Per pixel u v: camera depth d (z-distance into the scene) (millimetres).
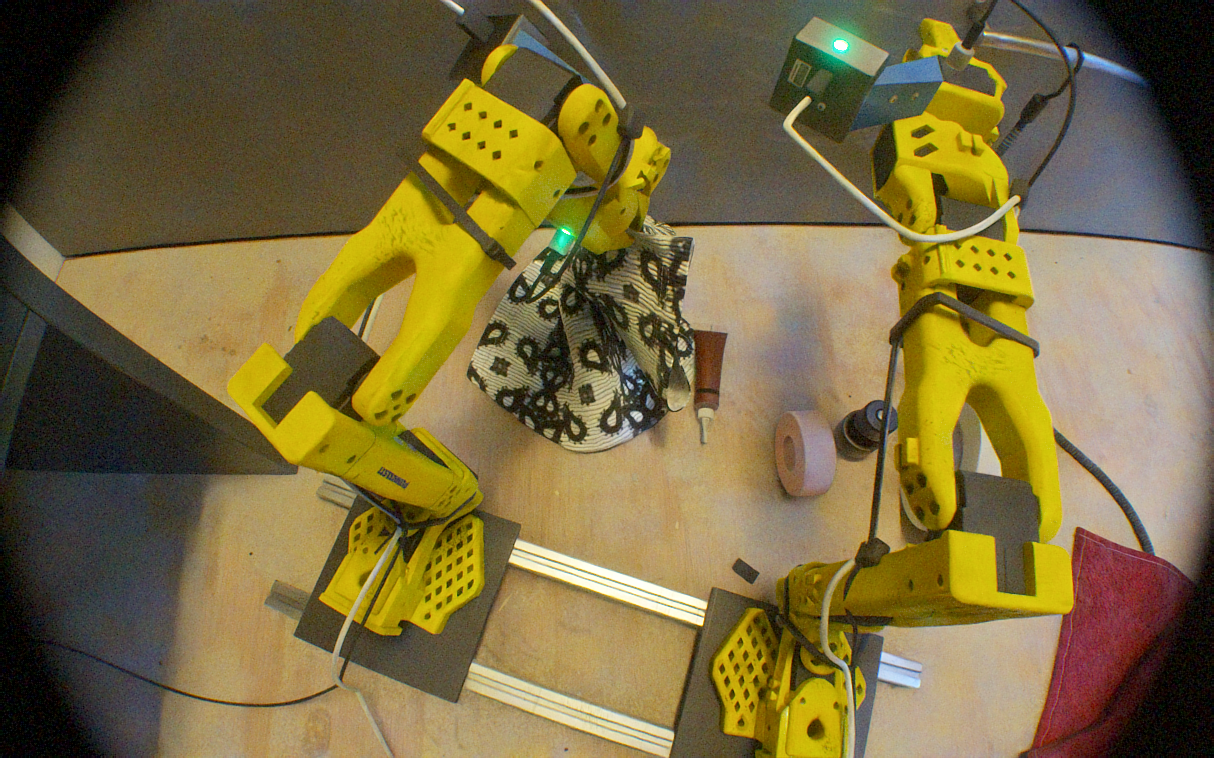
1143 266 576
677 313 365
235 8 342
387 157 485
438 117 203
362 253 213
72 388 291
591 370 456
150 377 296
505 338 520
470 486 346
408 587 352
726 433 486
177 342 521
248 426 396
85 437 371
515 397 494
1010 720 386
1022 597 170
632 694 400
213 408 355
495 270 217
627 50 399
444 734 387
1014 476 206
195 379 504
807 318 536
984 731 384
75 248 558
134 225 536
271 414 203
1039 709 388
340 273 214
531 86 201
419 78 413
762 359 517
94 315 253
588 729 372
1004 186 247
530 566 418
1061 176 508
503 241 209
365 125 451
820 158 223
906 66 241
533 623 421
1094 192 525
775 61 407
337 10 355
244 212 536
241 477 465
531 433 485
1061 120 442
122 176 472
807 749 301
